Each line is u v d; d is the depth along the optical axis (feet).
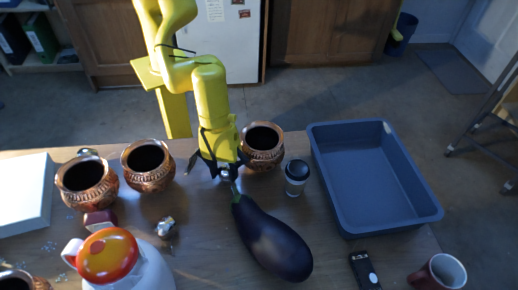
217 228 2.641
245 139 3.029
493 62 8.389
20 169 2.728
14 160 2.788
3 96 7.173
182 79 2.333
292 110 7.353
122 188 2.849
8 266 2.337
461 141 6.977
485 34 8.608
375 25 7.775
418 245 2.629
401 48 8.940
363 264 2.418
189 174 2.992
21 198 2.539
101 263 1.583
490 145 6.943
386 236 2.670
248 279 2.376
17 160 2.790
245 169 3.067
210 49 6.880
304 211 2.792
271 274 2.410
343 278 2.417
